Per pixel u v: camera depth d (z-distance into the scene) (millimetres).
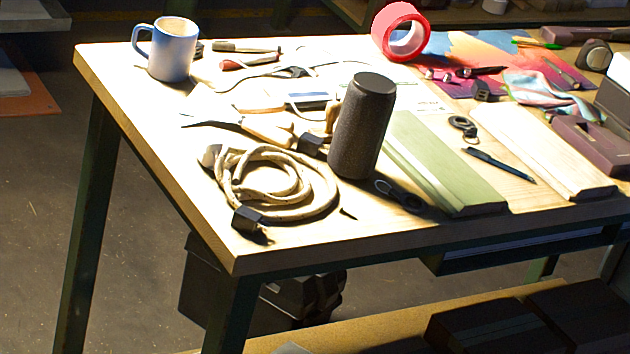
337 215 1836
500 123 2214
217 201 1787
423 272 3398
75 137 3562
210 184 1823
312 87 2155
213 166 1842
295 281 2728
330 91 2160
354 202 1882
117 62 2092
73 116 3664
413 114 2150
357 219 1837
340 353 2673
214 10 4608
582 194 2069
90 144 2183
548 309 2778
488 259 2168
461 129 2188
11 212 3158
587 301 2849
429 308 2908
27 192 3255
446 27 4339
